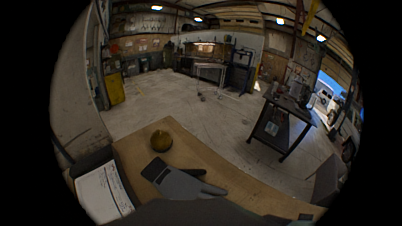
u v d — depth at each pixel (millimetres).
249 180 235
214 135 1656
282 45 4103
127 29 2972
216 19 6369
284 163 1146
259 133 1477
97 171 137
